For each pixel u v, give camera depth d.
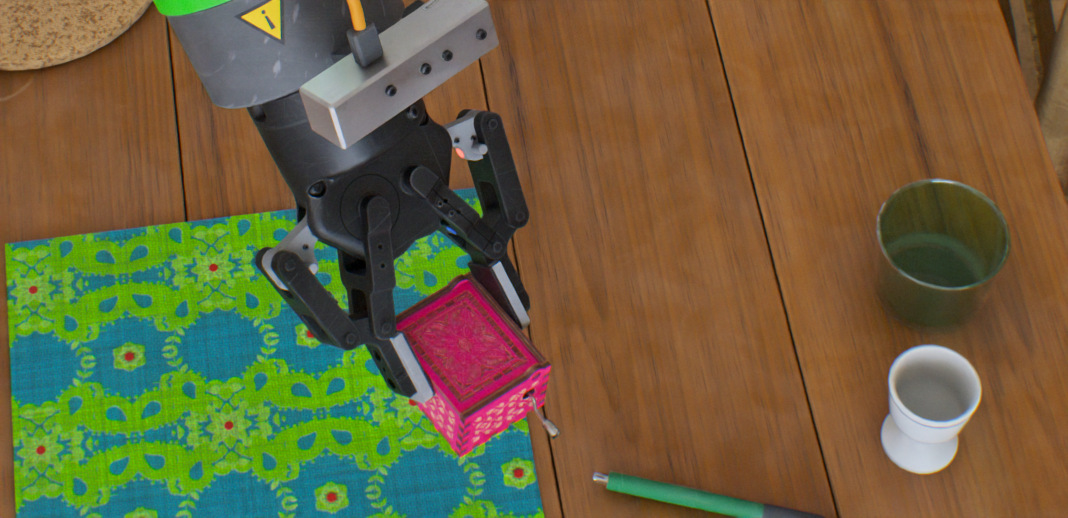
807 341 1.532
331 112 1.137
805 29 1.666
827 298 1.549
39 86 1.637
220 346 1.526
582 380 1.516
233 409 1.502
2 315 1.540
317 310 1.236
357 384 1.511
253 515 1.463
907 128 1.621
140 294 1.546
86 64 1.647
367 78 1.145
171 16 1.213
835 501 1.474
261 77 1.198
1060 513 1.470
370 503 1.467
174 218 1.580
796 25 1.668
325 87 1.147
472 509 1.466
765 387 1.514
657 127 1.621
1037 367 1.524
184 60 1.649
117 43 1.657
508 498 1.470
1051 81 1.722
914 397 1.478
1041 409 1.508
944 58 1.653
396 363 1.263
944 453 1.483
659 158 1.607
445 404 1.268
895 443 1.485
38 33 1.647
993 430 1.499
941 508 1.471
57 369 1.517
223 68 1.204
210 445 1.488
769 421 1.501
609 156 1.608
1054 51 1.704
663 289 1.552
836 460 1.487
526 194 1.591
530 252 1.567
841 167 1.604
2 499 1.471
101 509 1.465
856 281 1.556
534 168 1.602
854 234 1.576
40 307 1.541
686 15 1.672
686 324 1.538
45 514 1.463
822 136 1.617
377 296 1.252
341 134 1.144
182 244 1.567
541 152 1.609
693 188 1.594
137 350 1.524
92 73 1.643
